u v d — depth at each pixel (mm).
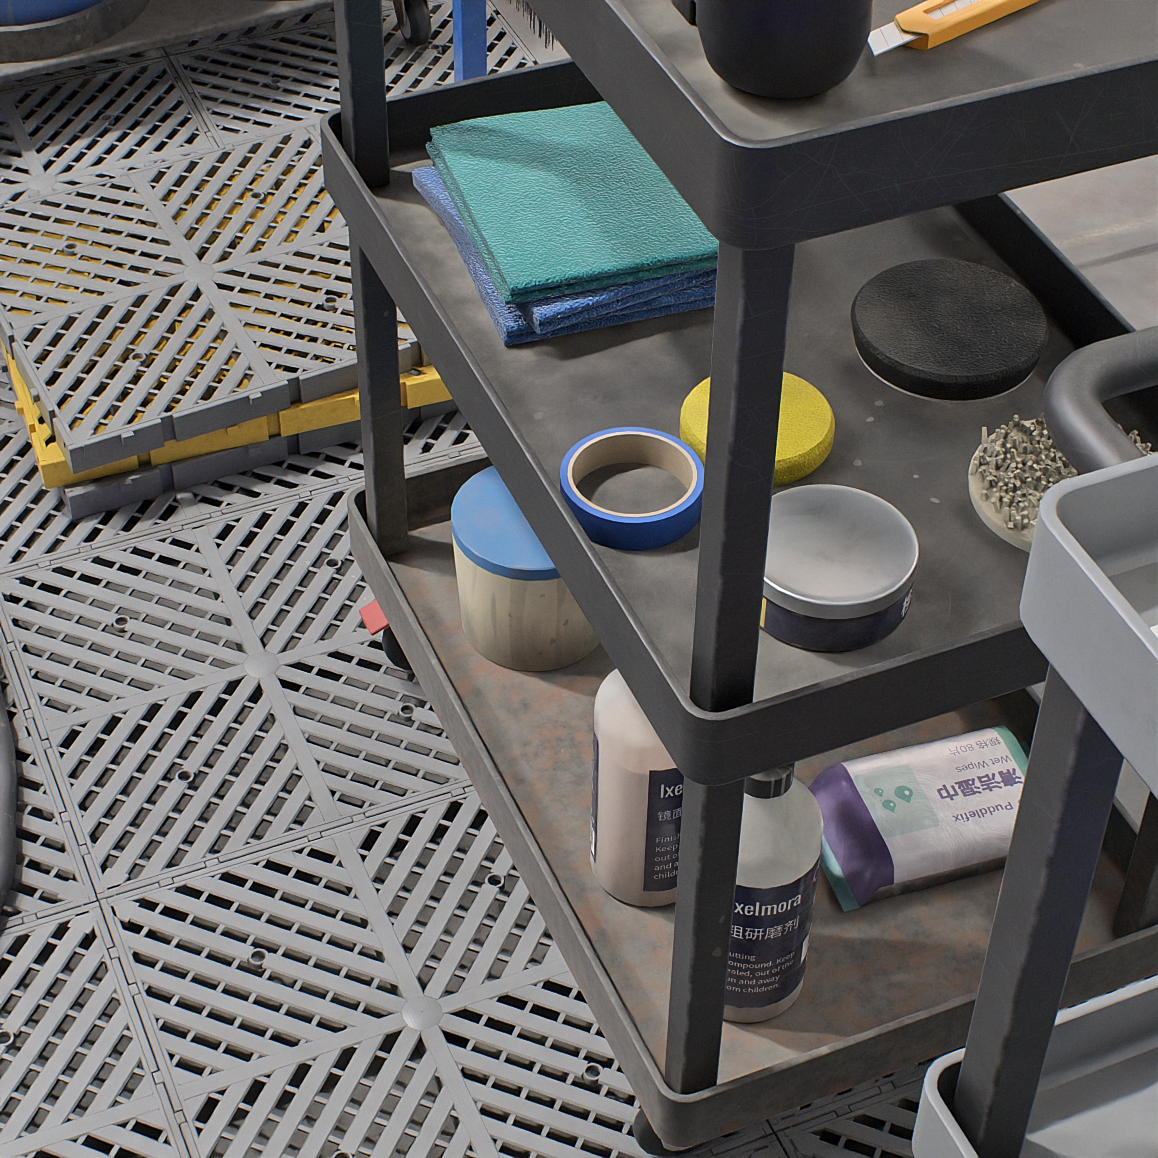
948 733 1857
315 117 2689
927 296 1613
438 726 2015
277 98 2719
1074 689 877
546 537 1460
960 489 1507
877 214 1092
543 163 1675
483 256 1610
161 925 1856
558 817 1789
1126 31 1207
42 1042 1774
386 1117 1767
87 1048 1807
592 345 1609
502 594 1839
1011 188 1118
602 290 1597
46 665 2059
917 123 1065
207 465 2222
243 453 2232
